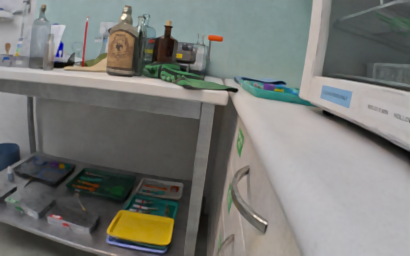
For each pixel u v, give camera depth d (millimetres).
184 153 1399
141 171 1429
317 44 427
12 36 1203
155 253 786
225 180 691
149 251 782
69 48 1234
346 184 141
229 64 1269
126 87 559
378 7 278
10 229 934
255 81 939
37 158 1257
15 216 748
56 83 555
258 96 566
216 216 803
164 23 1212
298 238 115
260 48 1247
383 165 188
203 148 627
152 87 560
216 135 1372
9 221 713
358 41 442
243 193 389
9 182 895
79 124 1355
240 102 482
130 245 794
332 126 344
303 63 1265
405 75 308
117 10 1188
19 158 1298
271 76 1284
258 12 1198
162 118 1347
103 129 1363
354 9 425
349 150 223
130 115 1342
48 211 849
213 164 1416
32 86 586
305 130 286
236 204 273
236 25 1217
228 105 965
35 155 1252
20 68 593
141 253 771
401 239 83
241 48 1247
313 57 437
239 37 1233
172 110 607
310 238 103
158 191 1183
